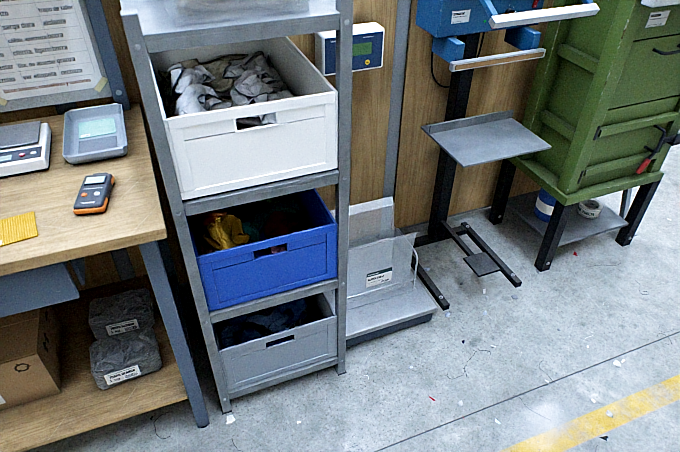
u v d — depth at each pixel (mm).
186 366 1507
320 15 1060
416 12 1779
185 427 1728
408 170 2271
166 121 1080
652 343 2024
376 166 2187
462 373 1906
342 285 1600
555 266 2364
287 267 1481
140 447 1672
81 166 1334
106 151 1331
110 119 1525
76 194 1237
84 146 1400
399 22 1835
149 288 1955
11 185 1264
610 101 1841
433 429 1732
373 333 1980
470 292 2230
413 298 2057
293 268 1492
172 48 989
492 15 1445
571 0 1865
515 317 2121
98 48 1476
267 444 1685
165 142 1096
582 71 1933
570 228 2368
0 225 1138
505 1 1705
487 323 2095
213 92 1341
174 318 1373
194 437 1701
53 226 1141
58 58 1451
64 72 1479
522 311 2147
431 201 2448
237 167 1217
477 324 2090
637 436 1720
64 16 1396
